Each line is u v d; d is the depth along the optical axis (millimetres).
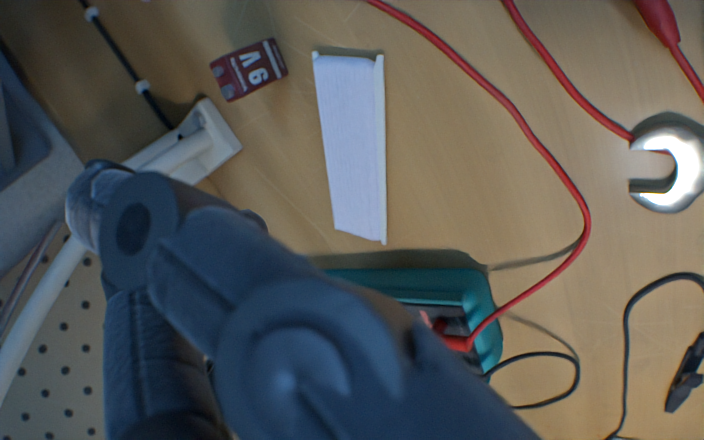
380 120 187
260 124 243
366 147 199
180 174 279
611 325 208
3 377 143
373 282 271
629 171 141
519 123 153
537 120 150
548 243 195
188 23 199
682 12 83
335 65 169
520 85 142
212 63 168
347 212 247
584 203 163
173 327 59
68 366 245
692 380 170
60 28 208
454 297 218
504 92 149
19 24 182
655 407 232
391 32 152
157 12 201
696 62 92
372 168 209
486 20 128
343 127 196
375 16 149
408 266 275
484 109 160
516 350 278
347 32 162
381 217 241
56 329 239
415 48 154
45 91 210
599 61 115
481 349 246
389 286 259
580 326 224
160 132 286
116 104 255
